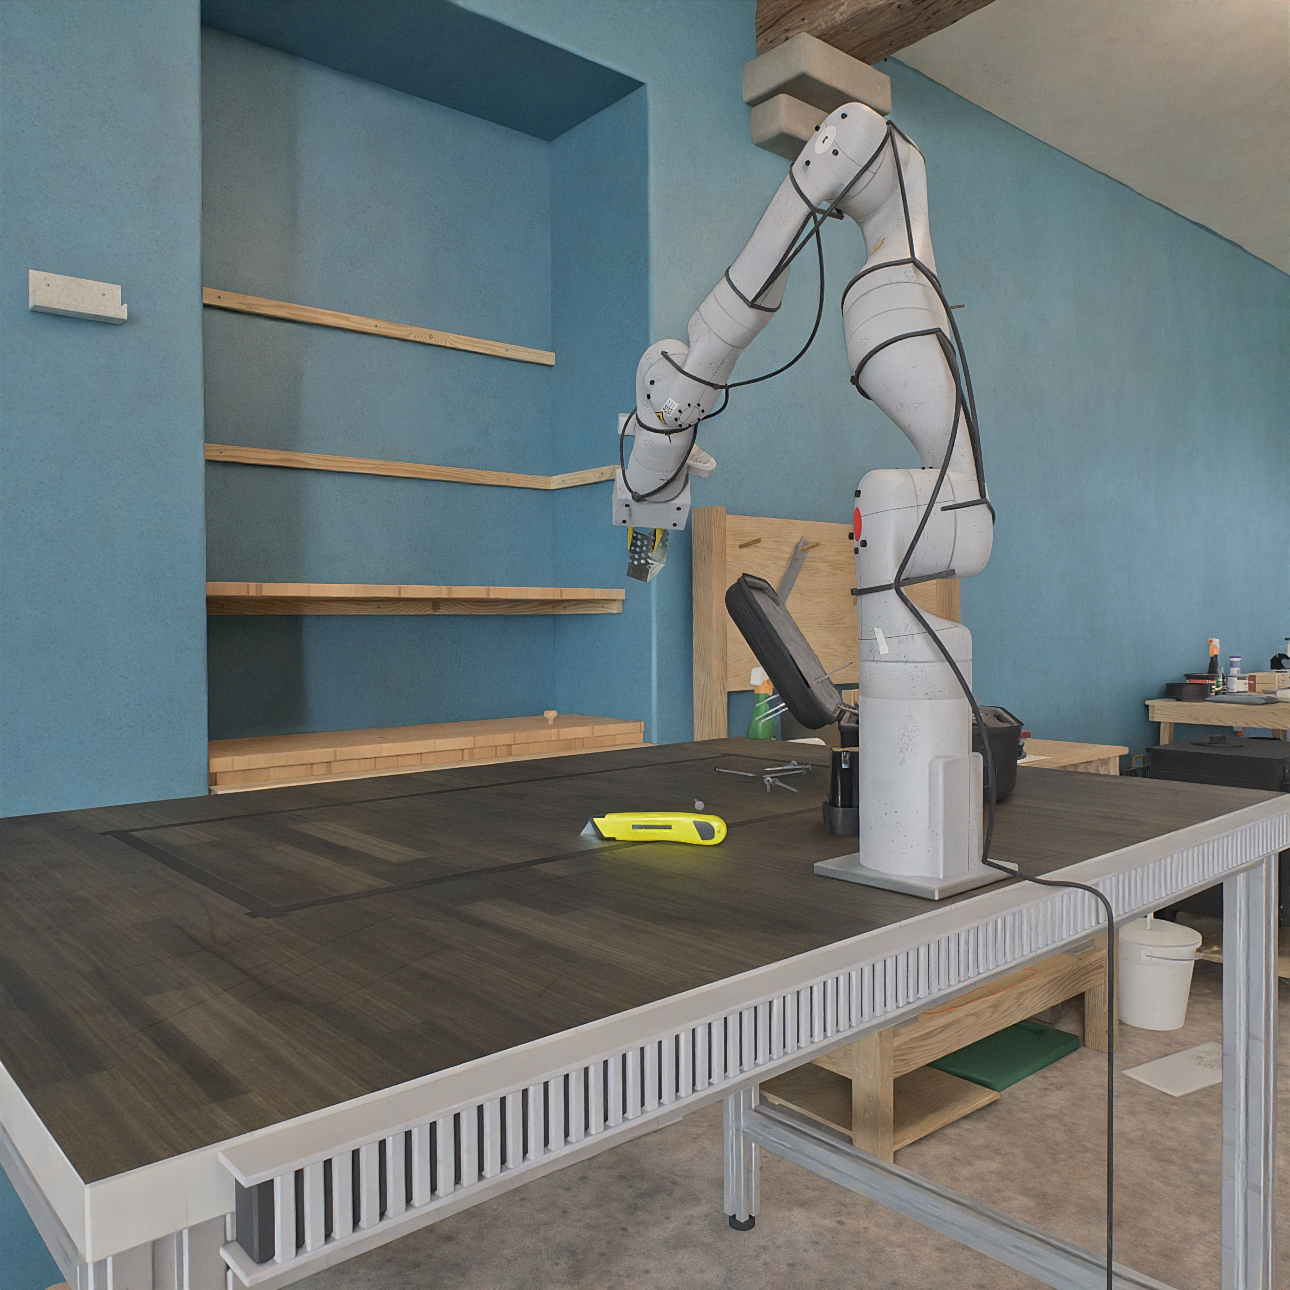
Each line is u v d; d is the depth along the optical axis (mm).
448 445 2576
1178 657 4240
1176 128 3463
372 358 2448
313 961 681
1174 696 3907
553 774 1512
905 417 941
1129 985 2877
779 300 1159
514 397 2696
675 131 2507
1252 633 4717
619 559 2565
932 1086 2456
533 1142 513
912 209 1038
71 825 1149
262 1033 562
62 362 1680
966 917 782
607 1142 596
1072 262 3690
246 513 2265
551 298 2765
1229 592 4555
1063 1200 2024
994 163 3375
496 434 2663
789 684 1282
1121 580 3930
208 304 2199
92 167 1705
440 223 2558
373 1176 457
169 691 1787
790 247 1084
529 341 2724
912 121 3098
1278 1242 1877
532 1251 1875
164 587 1781
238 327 2251
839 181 1039
